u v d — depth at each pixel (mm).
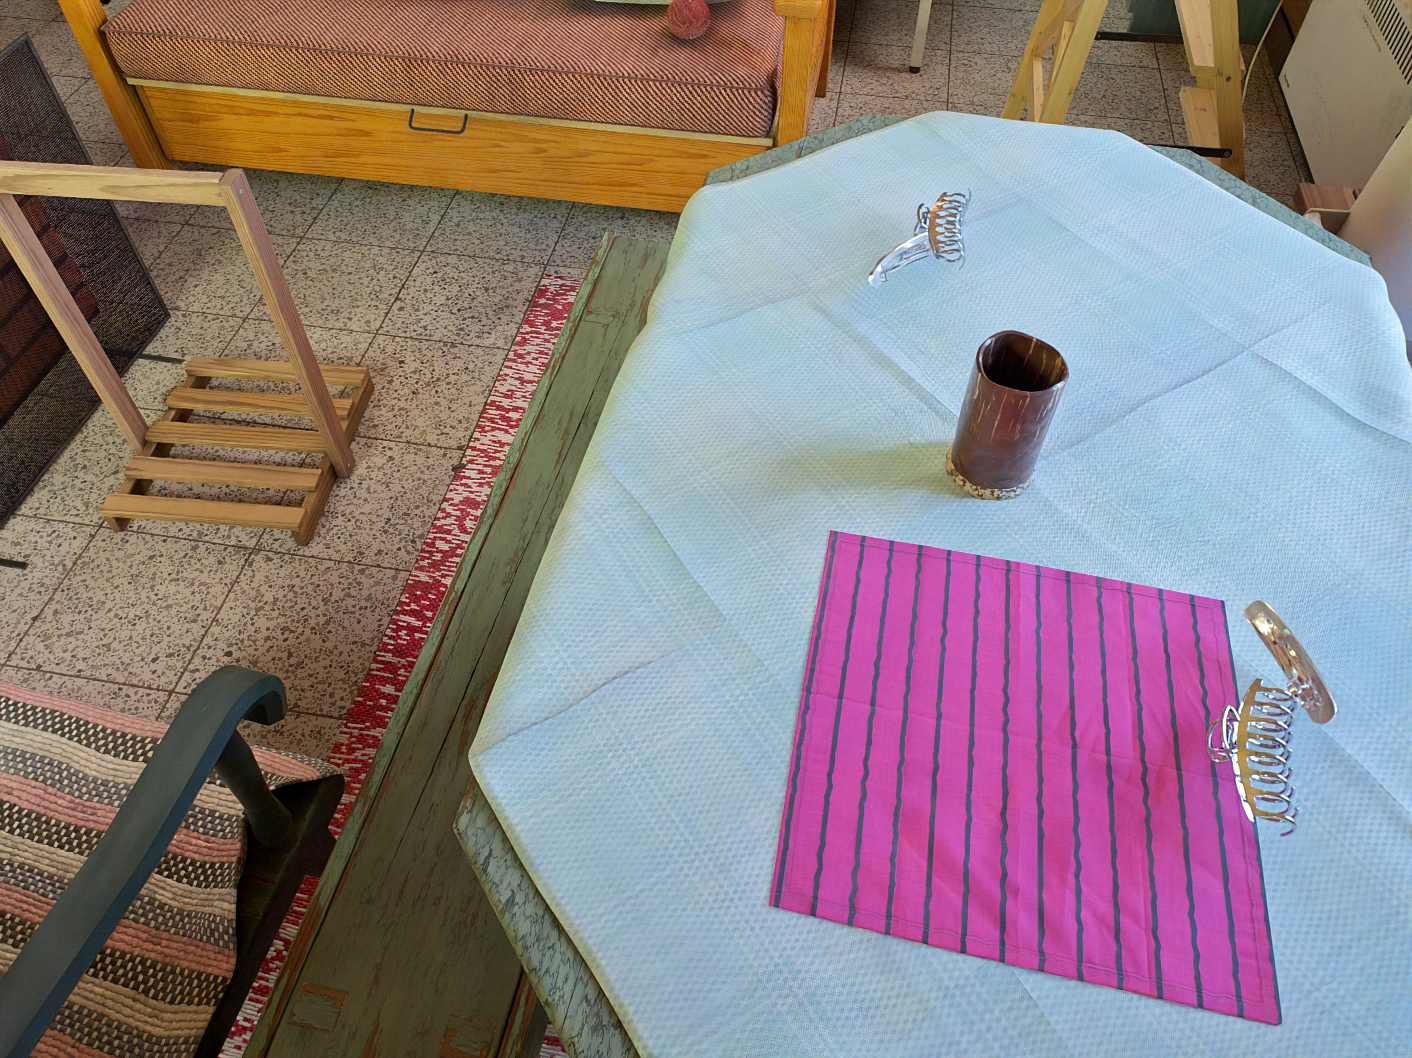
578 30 2223
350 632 1775
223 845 1069
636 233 2499
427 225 2515
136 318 2181
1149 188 1210
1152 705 778
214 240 2472
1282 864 702
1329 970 659
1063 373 827
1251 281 1101
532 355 2215
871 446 946
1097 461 936
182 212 2543
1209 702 780
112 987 995
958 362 1018
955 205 1136
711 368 1005
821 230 1154
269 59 2214
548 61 2143
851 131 1288
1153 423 967
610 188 2377
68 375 2017
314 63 2203
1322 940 671
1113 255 1129
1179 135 2791
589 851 705
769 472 924
